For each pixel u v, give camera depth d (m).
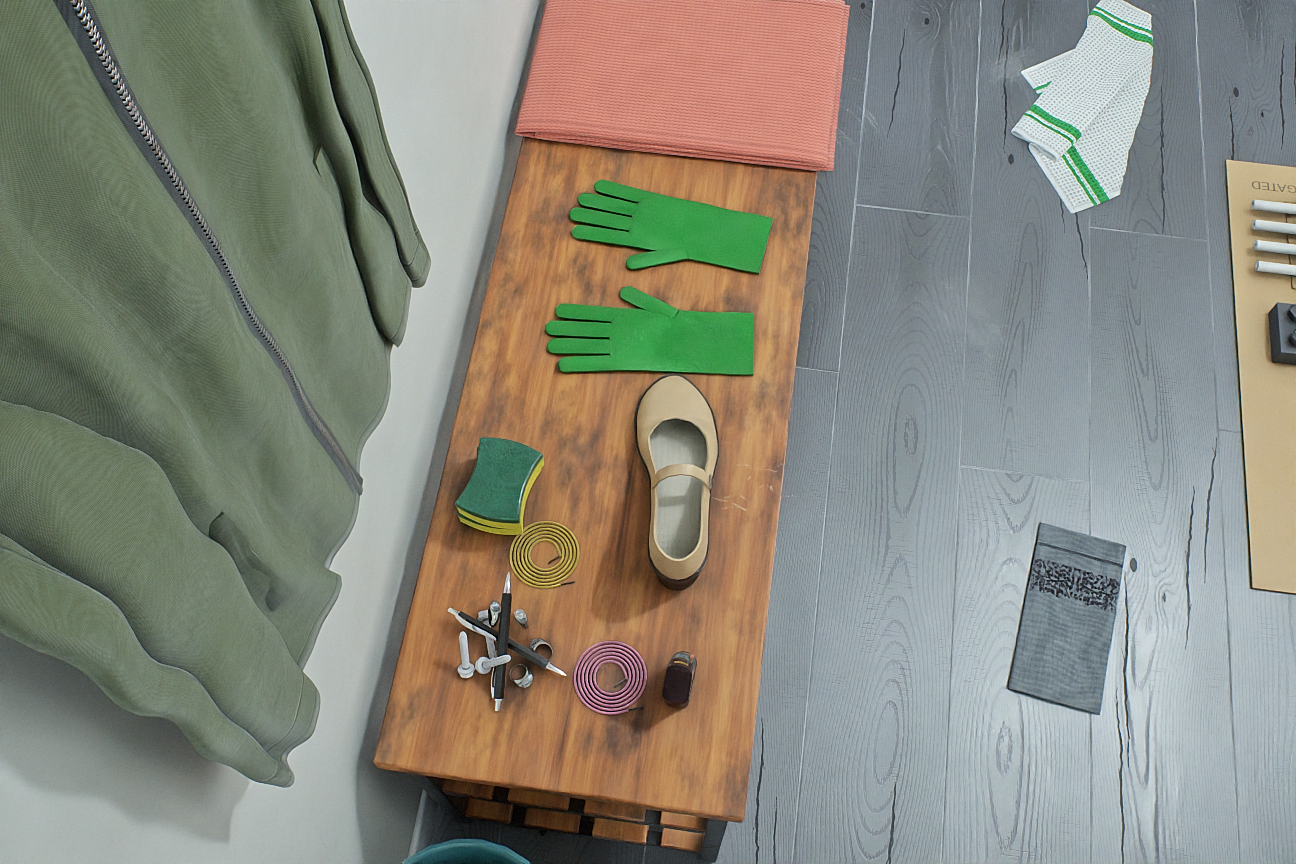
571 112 1.556
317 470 0.862
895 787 1.667
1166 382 1.926
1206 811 1.650
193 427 0.687
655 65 1.591
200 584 0.684
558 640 1.286
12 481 0.499
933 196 2.080
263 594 0.811
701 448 1.370
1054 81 2.164
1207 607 1.771
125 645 0.603
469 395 1.409
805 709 1.713
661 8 1.632
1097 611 1.762
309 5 0.738
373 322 0.989
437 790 1.415
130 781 0.766
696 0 1.636
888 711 1.711
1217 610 1.769
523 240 1.499
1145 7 2.255
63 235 0.528
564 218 1.512
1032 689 1.715
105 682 0.603
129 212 0.563
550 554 1.327
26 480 0.507
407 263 1.024
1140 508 1.836
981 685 1.726
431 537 1.336
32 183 0.495
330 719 1.160
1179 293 1.995
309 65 0.762
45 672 0.652
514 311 1.456
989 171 2.101
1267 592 1.779
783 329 1.443
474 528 1.340
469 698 1.261
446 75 1.271
